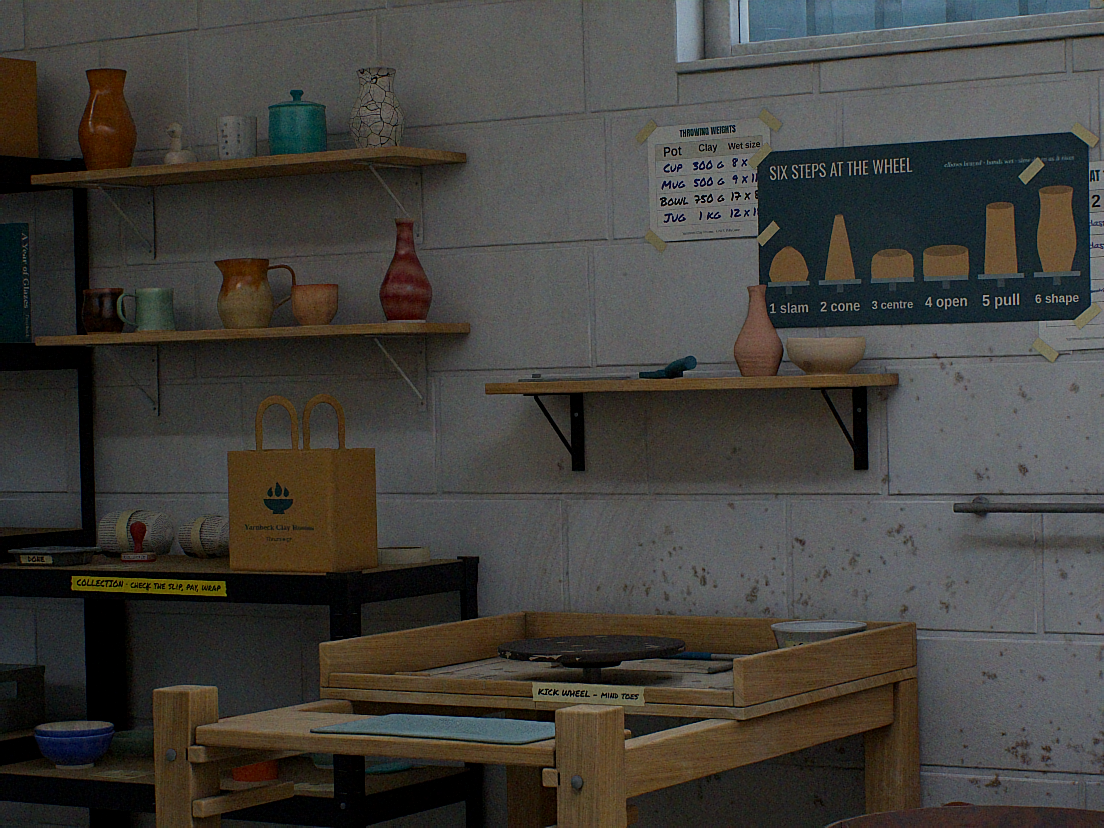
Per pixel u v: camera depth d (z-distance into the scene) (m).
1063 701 4.391
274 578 4.707
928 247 4.493
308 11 5.155
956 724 4.490
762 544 4.671
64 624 5.515
